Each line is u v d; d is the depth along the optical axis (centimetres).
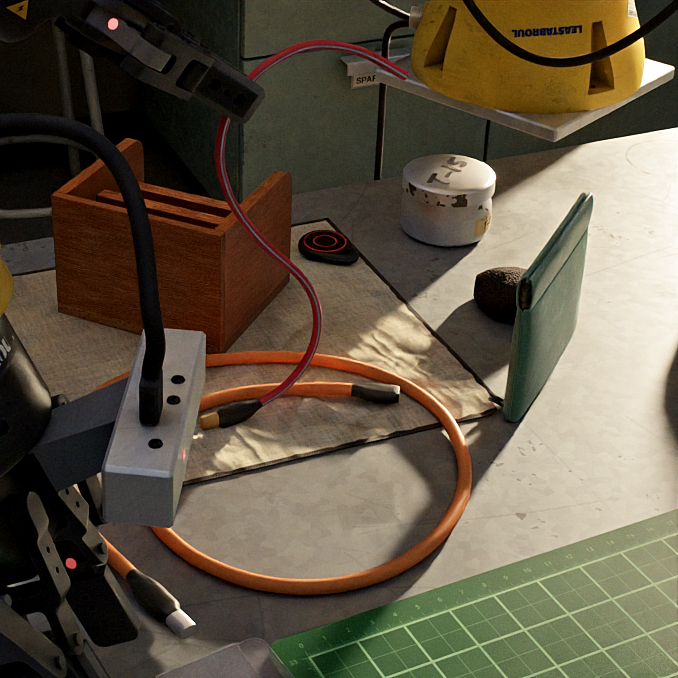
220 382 86.4
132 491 48.7
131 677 65.8
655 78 123.7
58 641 54.9
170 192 96.5
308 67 249.5
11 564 53.1
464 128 266.3
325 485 77.8
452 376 86.5
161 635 68.1
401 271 97.8
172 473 48.3
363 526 74.7
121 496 48.9
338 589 70.0
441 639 67.0
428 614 68.4
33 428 52.3
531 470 78.5
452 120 264.6
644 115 278.8
